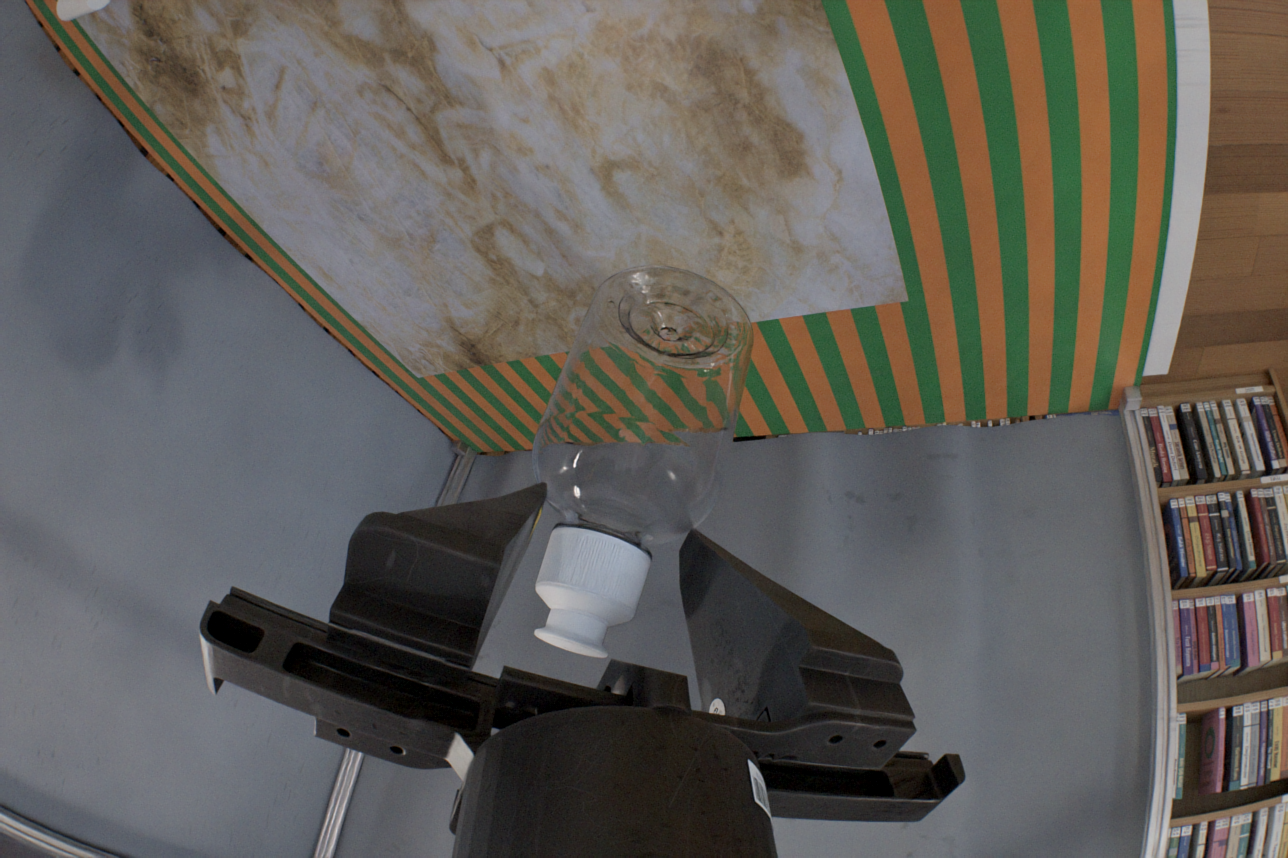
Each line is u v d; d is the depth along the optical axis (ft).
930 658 1.693
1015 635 1.620
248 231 2.082
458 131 1.535
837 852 1.474
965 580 1.781
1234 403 4.550
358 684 0.339
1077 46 0.945
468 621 0.370
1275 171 2.852
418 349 2.525
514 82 1.376
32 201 1.354
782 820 1.589
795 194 1.487
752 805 0.281
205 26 1.285
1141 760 1.191
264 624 0.326
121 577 1.656
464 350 2.450
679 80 1.292
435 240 1.928
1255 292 3.777
